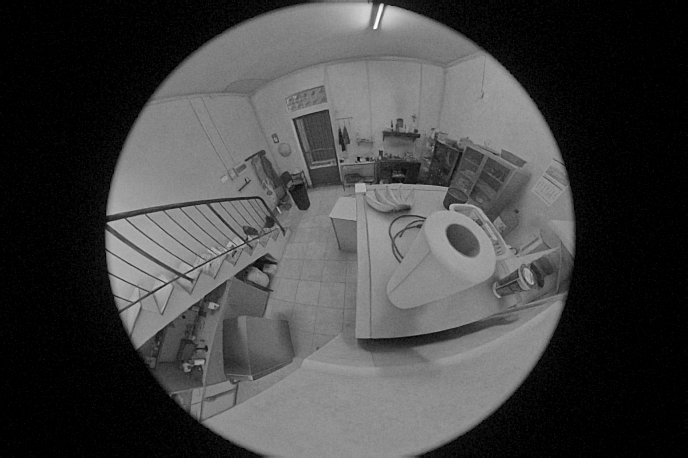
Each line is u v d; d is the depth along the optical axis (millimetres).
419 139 2295
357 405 55
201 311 813
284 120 2184
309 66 1213
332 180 3817
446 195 381
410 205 400
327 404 56
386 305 253
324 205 3122
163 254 682
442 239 97
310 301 1683
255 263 2131
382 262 326
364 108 1952
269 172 2703
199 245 1229
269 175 2748
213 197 1454
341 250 2129
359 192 541
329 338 1317
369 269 321
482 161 891
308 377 102
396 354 174
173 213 823
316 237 2472
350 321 1435
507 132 525
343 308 1563
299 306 1647
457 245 118
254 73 887
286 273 2040
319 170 3548
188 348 505
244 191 2152
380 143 2586
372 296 273
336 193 3410
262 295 1630
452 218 110
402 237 366
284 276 2006
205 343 637
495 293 179
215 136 1213
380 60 1047
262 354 751
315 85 1567
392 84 1421
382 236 381
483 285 209
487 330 142
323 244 2334
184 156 822
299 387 77
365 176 3329
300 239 2503
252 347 704
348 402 60
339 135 2298
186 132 720
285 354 1031
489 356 65
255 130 2103
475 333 159
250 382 853
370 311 252
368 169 3223
